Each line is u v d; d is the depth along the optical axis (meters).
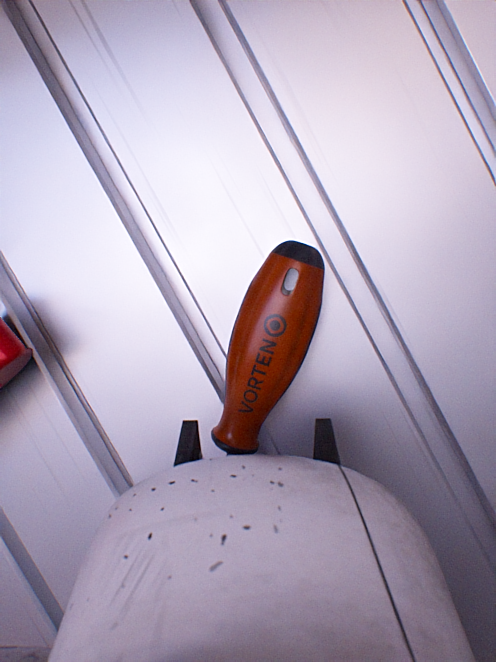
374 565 0.074
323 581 0.069
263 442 0.188
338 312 0.164
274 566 0.070
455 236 0.155
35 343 0.186
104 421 0.183
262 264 0.150
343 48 0.152
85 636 0.070
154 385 0.178
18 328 0.183
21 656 0.079
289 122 0.158
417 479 0.169
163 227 0.169
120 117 0.166
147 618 0.067
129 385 0.179
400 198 0.156
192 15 0.157
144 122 0.165
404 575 0.075
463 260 0.156
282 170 0.161
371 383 0.166
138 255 0.172
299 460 0.093
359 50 0.152
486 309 0.157
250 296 0.147
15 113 0.171
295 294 0.141
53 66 0.178
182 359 0.175
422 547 0.084
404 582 0.073
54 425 0.186
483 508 0.179
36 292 0.179
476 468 0.165
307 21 0.153
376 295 0.163
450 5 0.146
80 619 0.074
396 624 0.066
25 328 0.185
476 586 0.171
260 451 0.185
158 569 0.073
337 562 0.072
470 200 0.153
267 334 0.143
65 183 0.172
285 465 0.090
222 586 0.068
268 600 0.066
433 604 0.073
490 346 0.159
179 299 0.184
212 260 0.168
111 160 0.180
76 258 0.175
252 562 0.071
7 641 0.204
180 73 0.161
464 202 0.154
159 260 0.183
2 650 0.081
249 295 0.148
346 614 0.065
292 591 0.067
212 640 0.062
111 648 0.065
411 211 0.156
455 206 0.154
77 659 0.067
